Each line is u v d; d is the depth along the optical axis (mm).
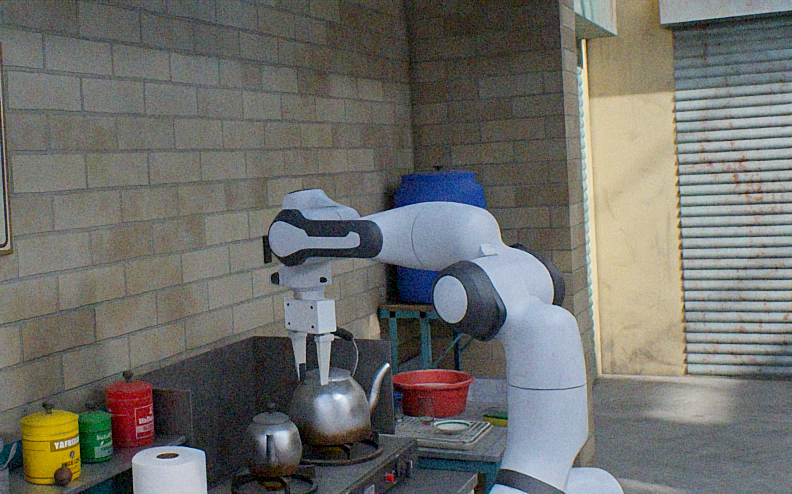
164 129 2613
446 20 4158
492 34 4071
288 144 3228
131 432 2114
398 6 4158
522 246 1605
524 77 4016
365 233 1680
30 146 2163
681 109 7404
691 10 7122
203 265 2750
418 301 3767
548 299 1549
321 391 2473
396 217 1672
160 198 2584
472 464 2989
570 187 3985
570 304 3959
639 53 7542
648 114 7525
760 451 5514
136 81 2514
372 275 3790
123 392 2113
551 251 3987
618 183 7642
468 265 1508
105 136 2394
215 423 2666
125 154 2460
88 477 1916
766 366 7193
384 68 3989
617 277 7666
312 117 3392
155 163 2571
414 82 4231
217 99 2854
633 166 7587
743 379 7251
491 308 1476
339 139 3578
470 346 4153
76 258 2280
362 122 3769
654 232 7531
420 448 3072
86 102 2337
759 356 7212
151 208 2547
